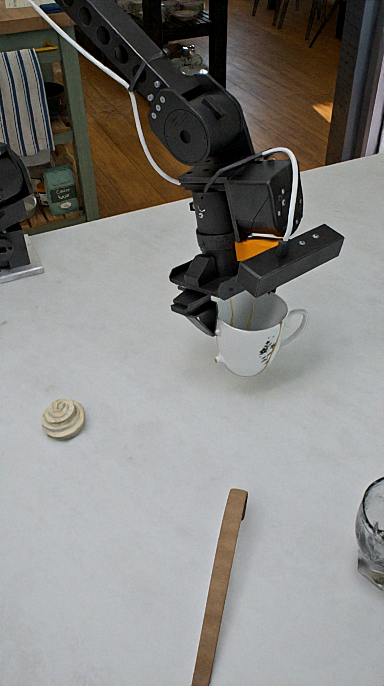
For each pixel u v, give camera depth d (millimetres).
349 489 661
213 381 792
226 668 523
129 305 919
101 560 602
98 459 698
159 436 722
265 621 553
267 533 622
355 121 2209
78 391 782
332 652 531
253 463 690
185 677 518
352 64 2096
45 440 720
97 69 4398
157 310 908
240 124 608
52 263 1010
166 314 901
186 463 691
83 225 1104
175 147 602
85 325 884
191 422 738
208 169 623
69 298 935
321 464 687
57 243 1058
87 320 893
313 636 542
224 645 537
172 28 3499
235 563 597
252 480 672
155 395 774
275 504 648
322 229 614
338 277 966
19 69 2008
